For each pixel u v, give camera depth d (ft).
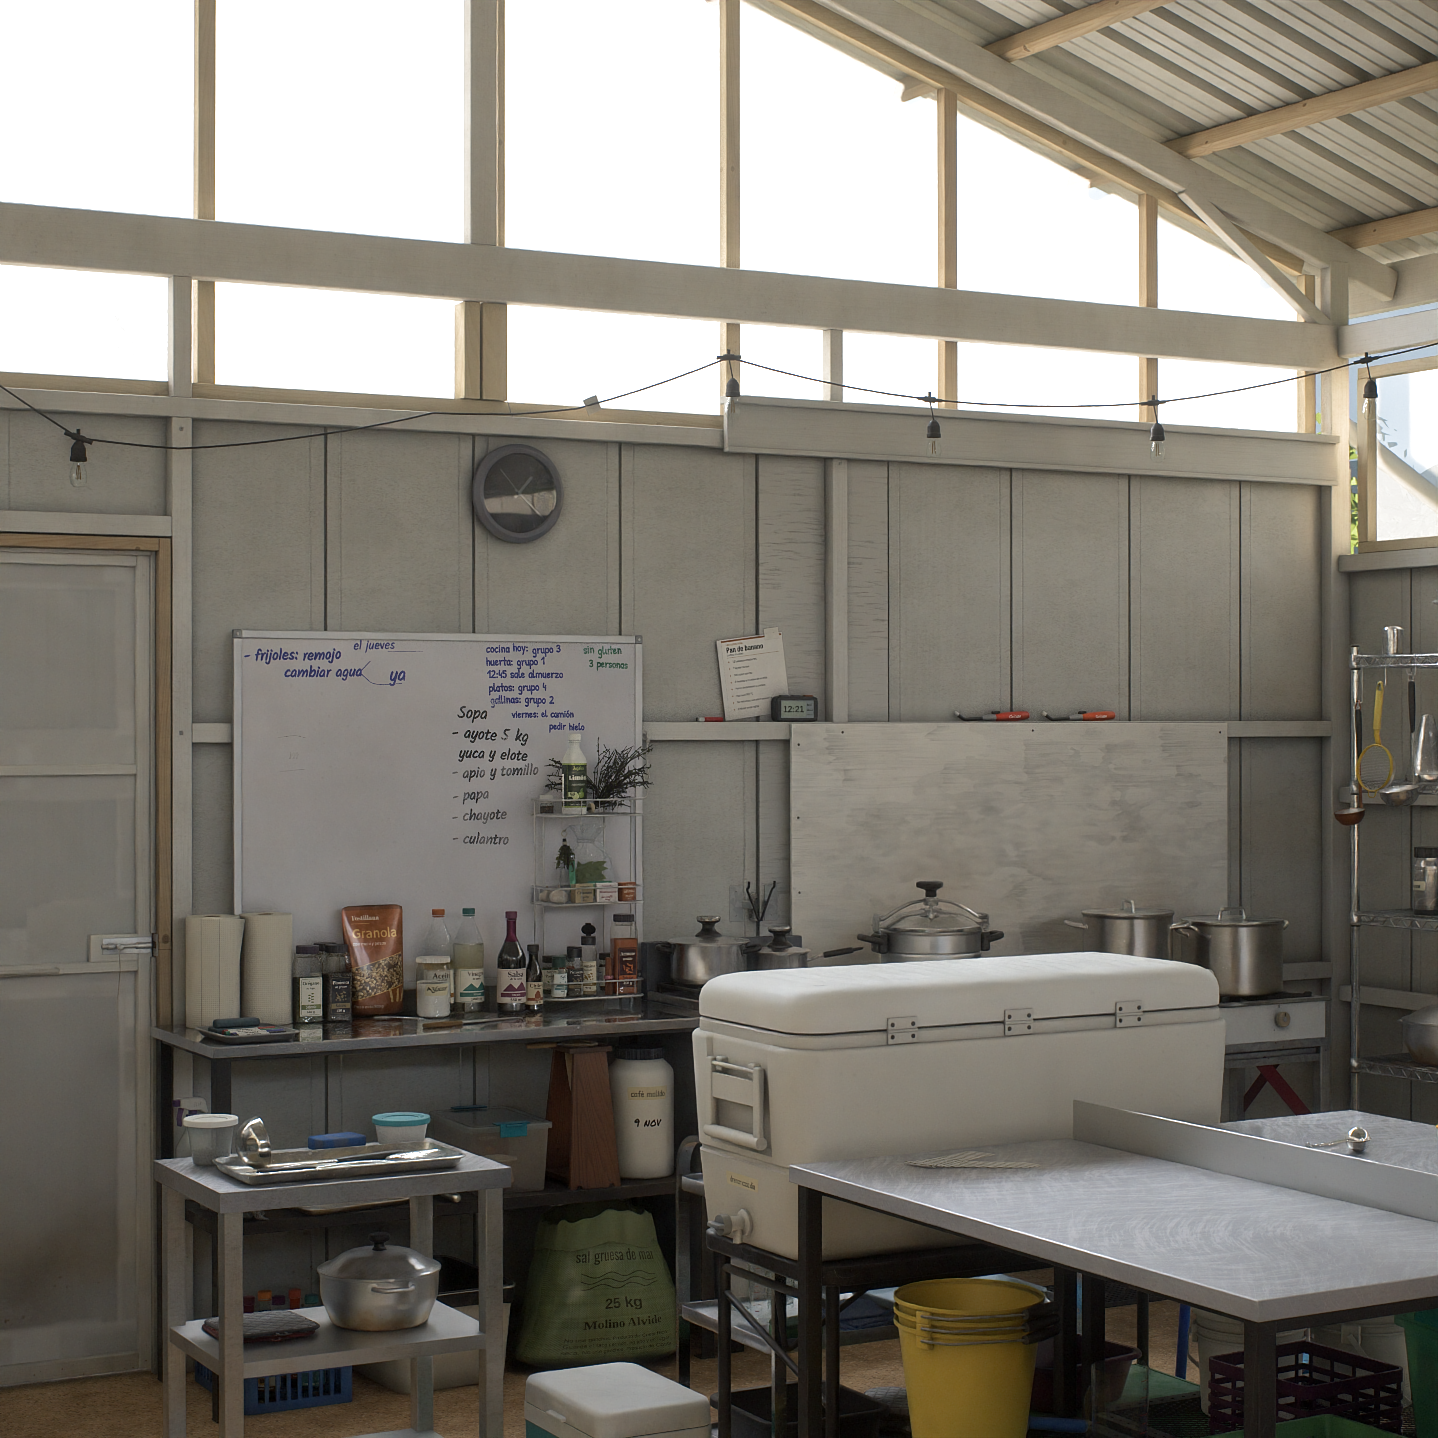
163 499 22.077
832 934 24.998
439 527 23.284
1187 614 27.322
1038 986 16.025
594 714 23.783
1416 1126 16.327
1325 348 28.006
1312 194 27.780
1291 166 27.205
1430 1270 12.060
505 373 23.486
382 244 22.837
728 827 24.689
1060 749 26.285
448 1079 23.316
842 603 25.100
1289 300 27.865
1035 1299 14.625
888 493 25.556
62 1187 21.726
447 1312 17.723
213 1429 20.233
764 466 24.848
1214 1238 12.831
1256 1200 13.840
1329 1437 13.317
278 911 22.340
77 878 21.793
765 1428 17.242
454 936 23.120
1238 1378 14.773
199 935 21.559
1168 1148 15.152
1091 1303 15.852
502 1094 23.568
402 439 23.116
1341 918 28.113
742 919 24.751
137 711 21.958
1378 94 24.568
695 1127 23.025
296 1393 21.327
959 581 25.948
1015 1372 14.268
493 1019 22.136
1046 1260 13.079
